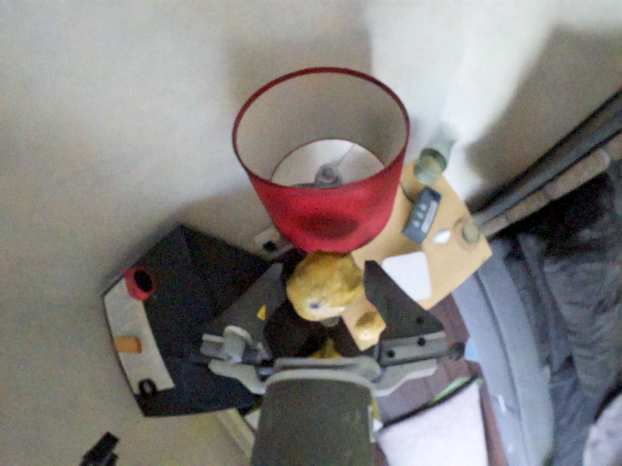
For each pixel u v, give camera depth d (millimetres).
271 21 181
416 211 452
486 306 600
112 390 397
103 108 153
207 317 340
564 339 200
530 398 325
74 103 111
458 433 648
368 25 226
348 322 480
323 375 77
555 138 215
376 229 255
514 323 441
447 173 782
